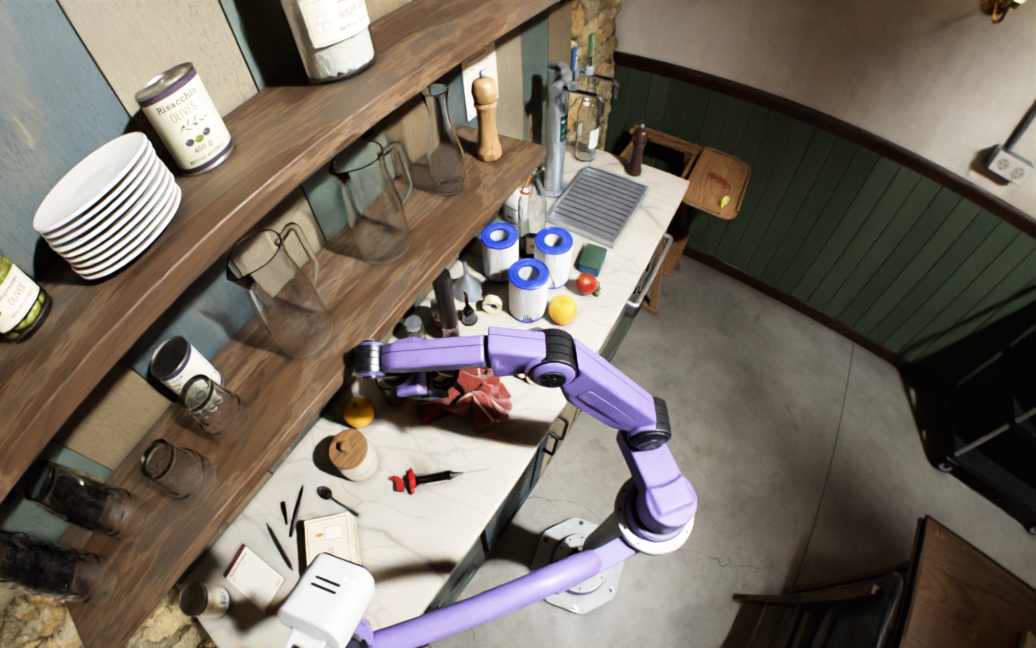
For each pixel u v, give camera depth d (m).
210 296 0.682
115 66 0.400
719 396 1.767
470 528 0.890
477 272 1.253
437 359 0.572
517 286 1.021
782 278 1.833
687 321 1.999
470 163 0.873
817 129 1.249
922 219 1.111
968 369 1.240
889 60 0.886
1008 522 1.033
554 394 1.006
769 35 1.151
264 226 0.702
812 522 1.385
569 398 0.613
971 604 0.543
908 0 0.718
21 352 0.370
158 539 0.576
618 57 1.652
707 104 1.539
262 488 1.040
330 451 0.937
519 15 0.569
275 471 1.057
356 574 0.351
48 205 0.356
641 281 1.459
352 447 0.927
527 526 1.694
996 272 0.948
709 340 1.918
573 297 1.136
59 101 0.372
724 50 1.318
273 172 0.413
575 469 1.768
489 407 0.973
